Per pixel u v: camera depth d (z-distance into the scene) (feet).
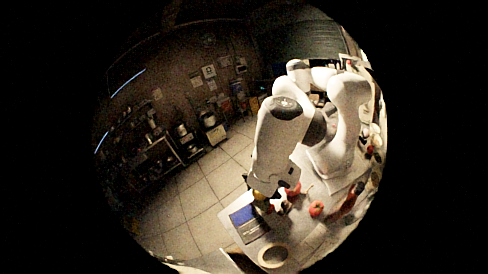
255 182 0.989
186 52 6.286
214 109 9.234
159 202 4.644
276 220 0.976
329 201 0.858
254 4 4.453
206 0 2.764
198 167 6.602
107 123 3.741
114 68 2.671
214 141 7.711
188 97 7.672
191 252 2.134
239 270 0.455
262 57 9.242
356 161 0.977
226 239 2.678
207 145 8.593
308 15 2.779
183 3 2.097
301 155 1.657
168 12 1.897
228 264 0.548
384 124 0.551
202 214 3.784
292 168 0.754
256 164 0.751
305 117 0.712
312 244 0.513
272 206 1.096
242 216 1.117
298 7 2.806
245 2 4.038
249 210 1.165
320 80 1.096
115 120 4.340
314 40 4.437
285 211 0.993
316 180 1.190
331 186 0.969
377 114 1.005
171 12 2.069
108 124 3.844
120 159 5.090
